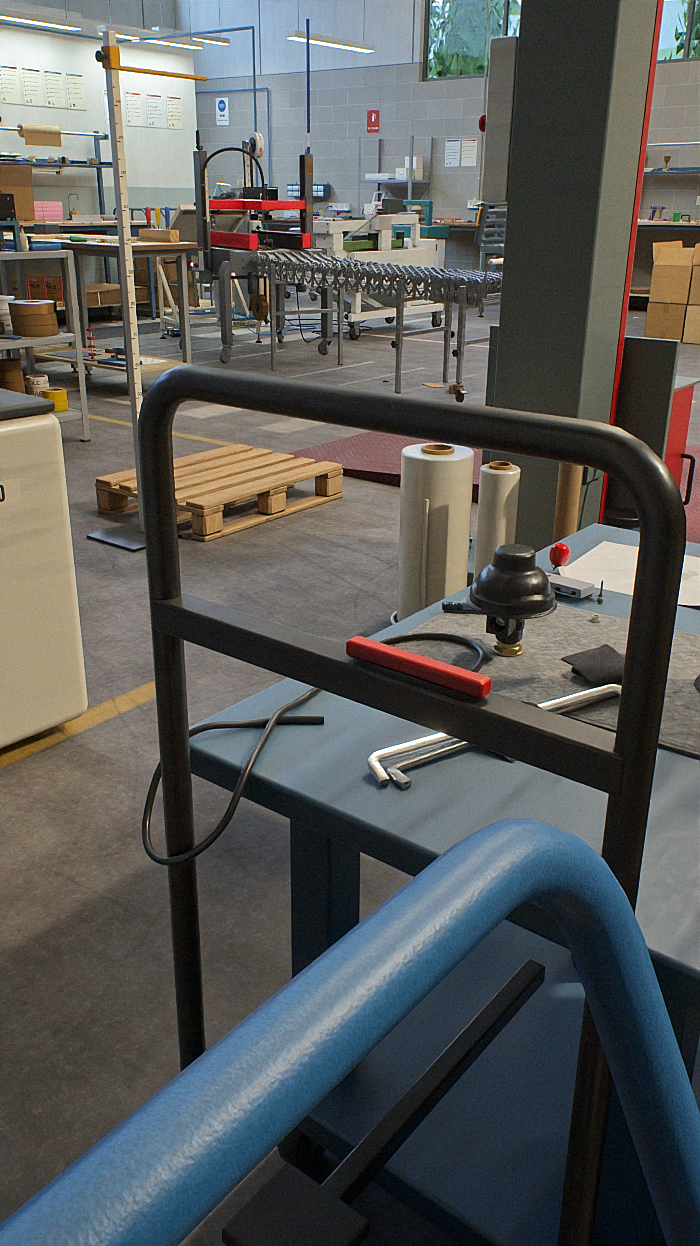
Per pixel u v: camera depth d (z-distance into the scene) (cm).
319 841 114.6
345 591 328.0
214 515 373.1
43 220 902.8
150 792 105.8
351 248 872.5
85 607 313.7
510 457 290.0
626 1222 102.7
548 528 289.1
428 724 74.8
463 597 146.0
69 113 980.7
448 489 279.4
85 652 282.9
